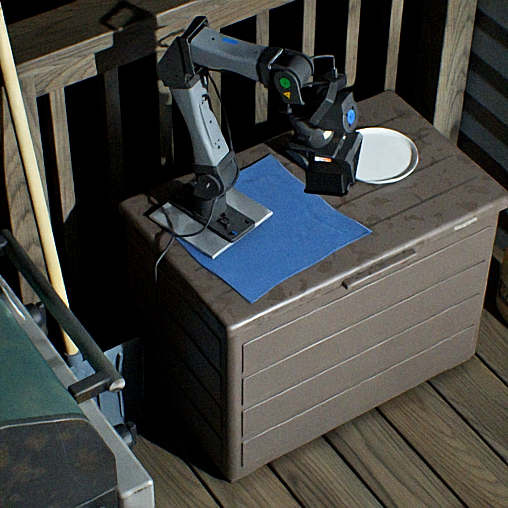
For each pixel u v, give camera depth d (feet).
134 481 7.196
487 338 11.716
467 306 10.938
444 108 11.961
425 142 10.690
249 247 9.899
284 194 10.277
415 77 12.573
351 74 11.382
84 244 21.917
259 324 9.530
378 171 10.426
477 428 11.067
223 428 10.268
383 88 11.731
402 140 10.660
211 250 9.834
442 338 11.045
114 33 9.390
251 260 9.811
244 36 15.028
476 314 11.086
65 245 10.771
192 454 10.875
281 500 10.587
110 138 10.340
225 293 9.594
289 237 9.970
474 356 11.580
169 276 10.018
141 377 10.719
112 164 10.510
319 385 10.450
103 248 21.225
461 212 10.162
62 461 6.710
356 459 10.853
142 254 10.273
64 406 6.611
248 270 9.744
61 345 11.076
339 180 9.319
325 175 9.342
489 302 11.998
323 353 10.225
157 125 10.570
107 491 7.067
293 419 10.533
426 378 11.279
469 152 12.326
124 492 7.151
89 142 19.984
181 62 9.126
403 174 10.402
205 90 9.414
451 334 11.084
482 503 10.580
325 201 10.226
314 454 10.883
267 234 9.989
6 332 6.912
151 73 10.296
